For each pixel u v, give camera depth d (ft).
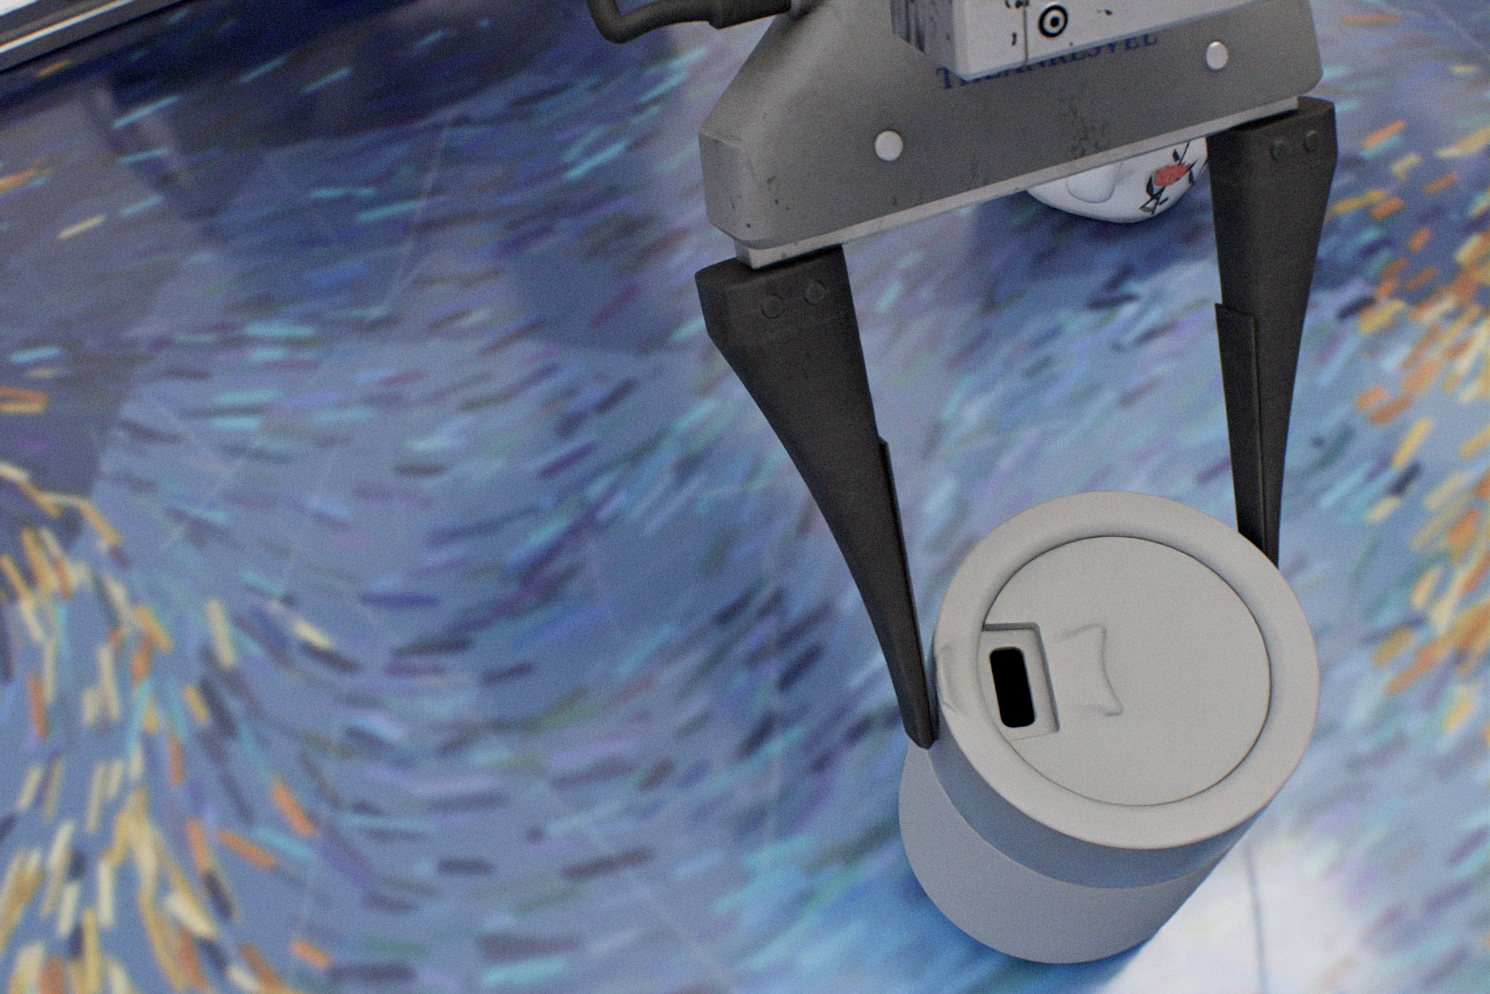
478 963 1.467
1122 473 1.718
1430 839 1.513
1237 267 1.147
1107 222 1.886
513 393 1.774
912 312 1.823
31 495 1.717
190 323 1.828
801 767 1.561
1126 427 1.746
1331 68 2.014
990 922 1.369
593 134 1.959
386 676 1.610
